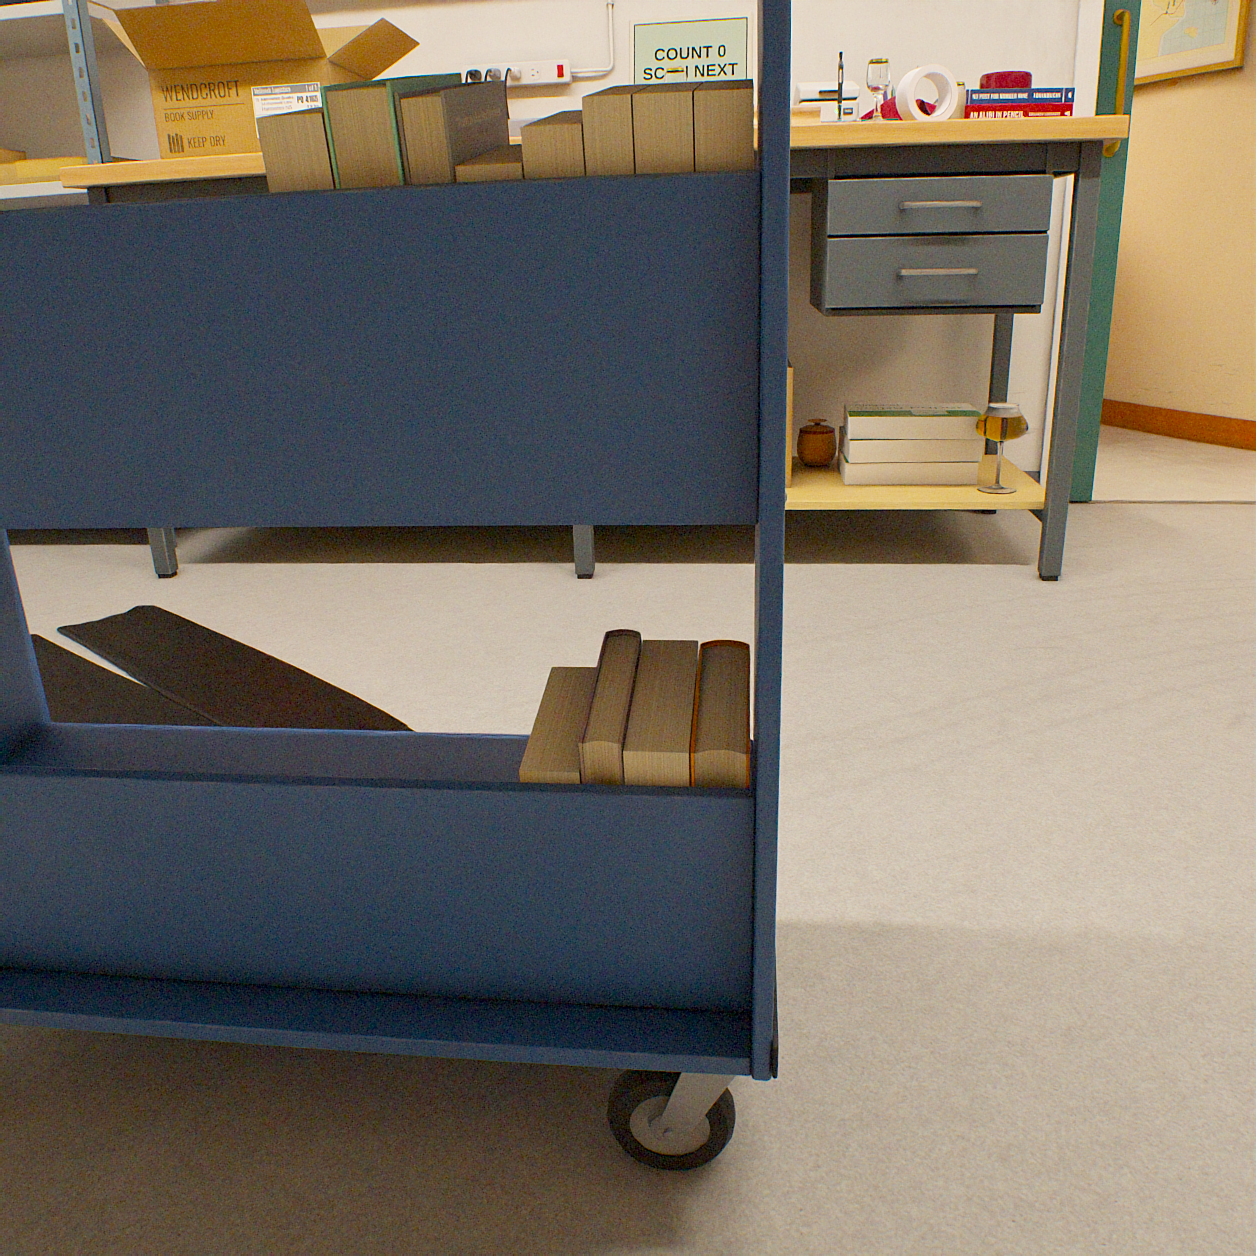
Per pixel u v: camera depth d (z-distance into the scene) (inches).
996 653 70.52
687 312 22.43
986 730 59.42
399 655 73.95
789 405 90.07
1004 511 107.82
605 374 23.32
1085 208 75.17
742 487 24.32
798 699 64.45
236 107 84.66
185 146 86.03
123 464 25.79
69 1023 30.72
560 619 80.12
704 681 28.83
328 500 25.68
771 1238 29.07
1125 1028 36.34
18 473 26.25
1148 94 140.50
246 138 85.43
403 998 30.98
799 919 43.26
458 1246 29.17
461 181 22.02
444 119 21.43
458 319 23.05
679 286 22.17
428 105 21.55
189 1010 30.68
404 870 28.27
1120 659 68.74
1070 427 80.63
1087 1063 34.86
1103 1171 30.65
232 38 81.26
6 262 23.47
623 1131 30.90
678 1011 30.07
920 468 91.79
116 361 24.42
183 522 26.45
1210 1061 34.61
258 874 29.00
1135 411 151.48
